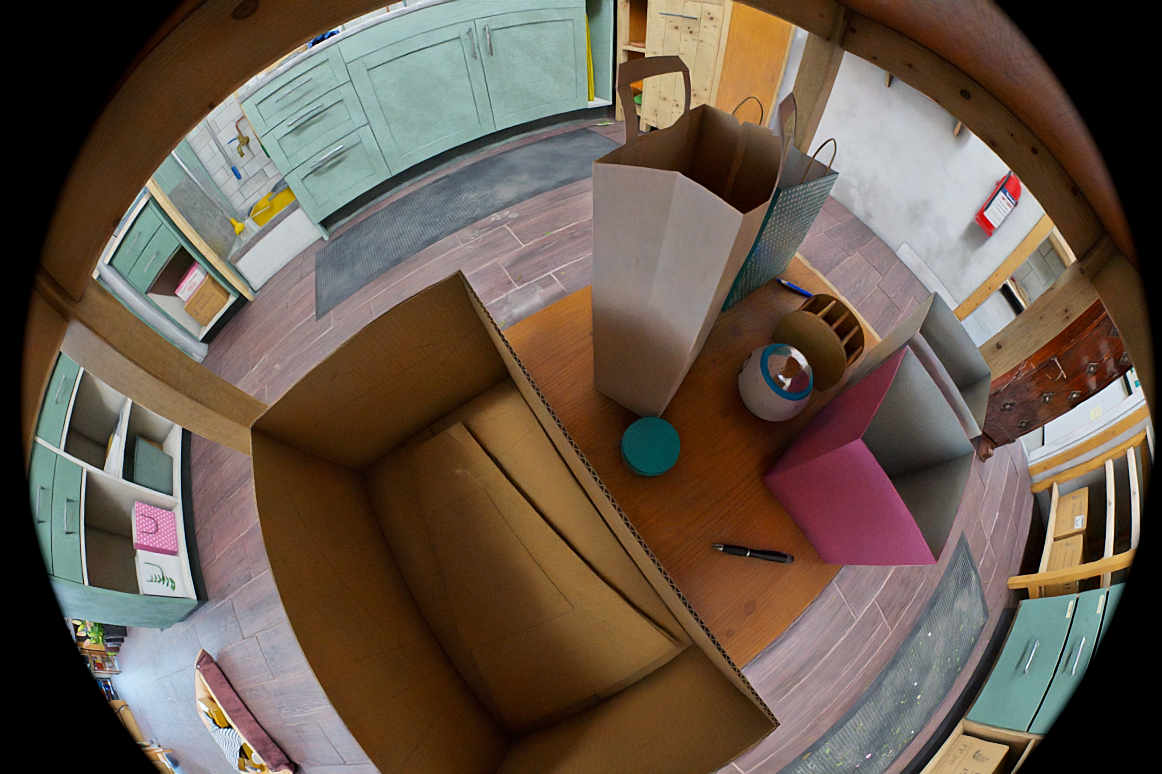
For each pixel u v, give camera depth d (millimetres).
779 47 719
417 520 415
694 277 217
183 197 428
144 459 397
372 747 121
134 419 411
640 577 383
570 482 437
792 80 884
